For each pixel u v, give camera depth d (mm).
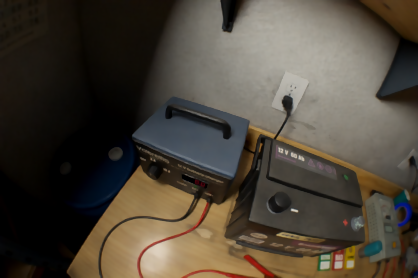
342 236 149
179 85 499
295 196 207
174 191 368
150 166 322
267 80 387
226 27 325
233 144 312
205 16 330
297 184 211
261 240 232
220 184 277
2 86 182
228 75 419
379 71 221
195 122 345
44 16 245
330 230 160
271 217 180
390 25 126
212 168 264
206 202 359
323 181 218
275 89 394
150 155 300
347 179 222
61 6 295
